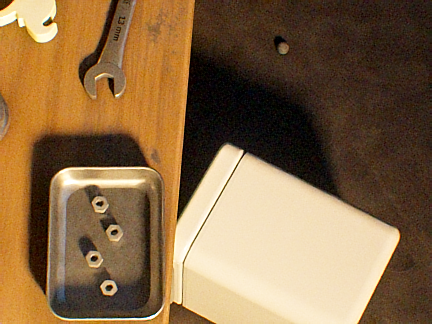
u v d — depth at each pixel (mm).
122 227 777
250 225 1429
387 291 1678
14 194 785
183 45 833
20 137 801
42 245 772
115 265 766
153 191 785
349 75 1810
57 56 826
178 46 832
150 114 811
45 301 757
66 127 805
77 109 811
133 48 830
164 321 756
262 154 1753
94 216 779
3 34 831
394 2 1864
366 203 1729
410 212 1726
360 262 1416
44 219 779
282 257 1415
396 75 1813
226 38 1827
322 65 1815
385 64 1820
